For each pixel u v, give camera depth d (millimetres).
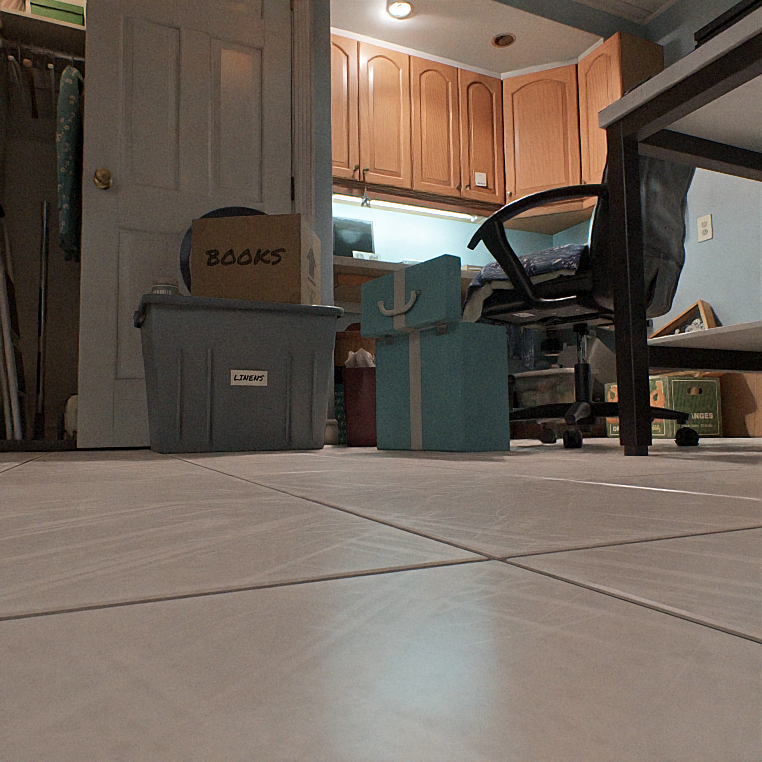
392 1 2973
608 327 2098
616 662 156
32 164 2811
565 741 117
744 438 2611
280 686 144
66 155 2365
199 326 1783
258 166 2436
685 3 3172
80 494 610
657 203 1775
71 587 240
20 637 182
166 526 392
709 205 3023
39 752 116
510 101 3540
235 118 2403
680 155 1341
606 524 375
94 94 2191
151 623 194
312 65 2535
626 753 113
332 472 870
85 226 2146
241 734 122
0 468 1108
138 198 2227
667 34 3269
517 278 1831
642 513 420
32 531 380
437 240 3687
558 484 640
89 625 193
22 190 2786
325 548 311
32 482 772
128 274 2198
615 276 1267
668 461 1022
